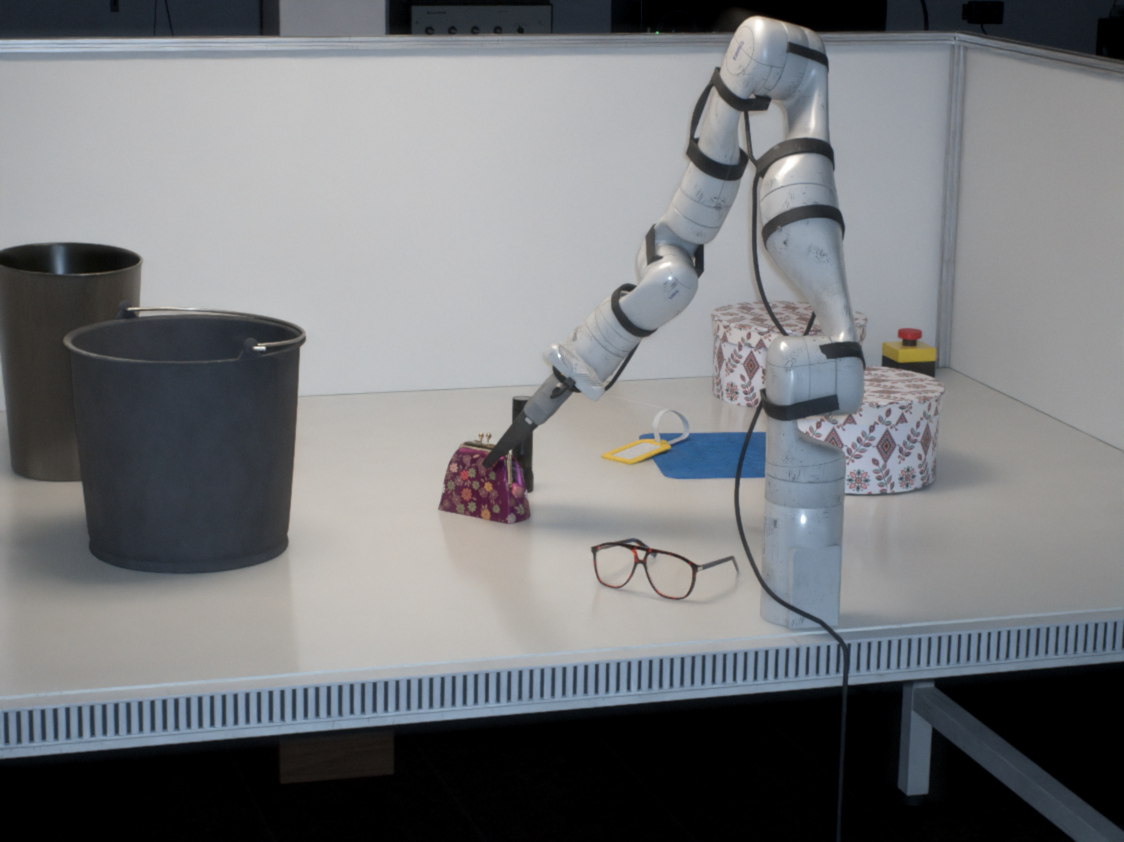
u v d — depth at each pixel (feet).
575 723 15.685
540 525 10.708
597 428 12.442
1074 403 12.613
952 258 13.838
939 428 12.567
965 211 13.692
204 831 13.916
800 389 9.179
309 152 12.735
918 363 13.618
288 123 12.671
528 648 9.112
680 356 13.577
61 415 11.146
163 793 14.447
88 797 14.368
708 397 13.158
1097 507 11.149
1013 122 13.094
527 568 10.088
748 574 10.060
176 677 8.740
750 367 12.902
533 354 13.332
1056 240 12.708
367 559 10.173
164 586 9.769
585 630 9.327
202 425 9.761
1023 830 14.130
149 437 9.766
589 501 11.101
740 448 12.055
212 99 12.533
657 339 13.516
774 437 9.287
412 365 13.152
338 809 14.258
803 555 9.323
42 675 8.737
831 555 9.356
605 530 10.650
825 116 9.725
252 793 14.470
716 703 16.087
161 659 8.924
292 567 10.046
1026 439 12.371
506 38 12.827
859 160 13.615
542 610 9.554
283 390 9.980
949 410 12.960
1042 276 12.872
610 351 10.423
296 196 12.768
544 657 9.047
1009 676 16.698
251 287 12.809
